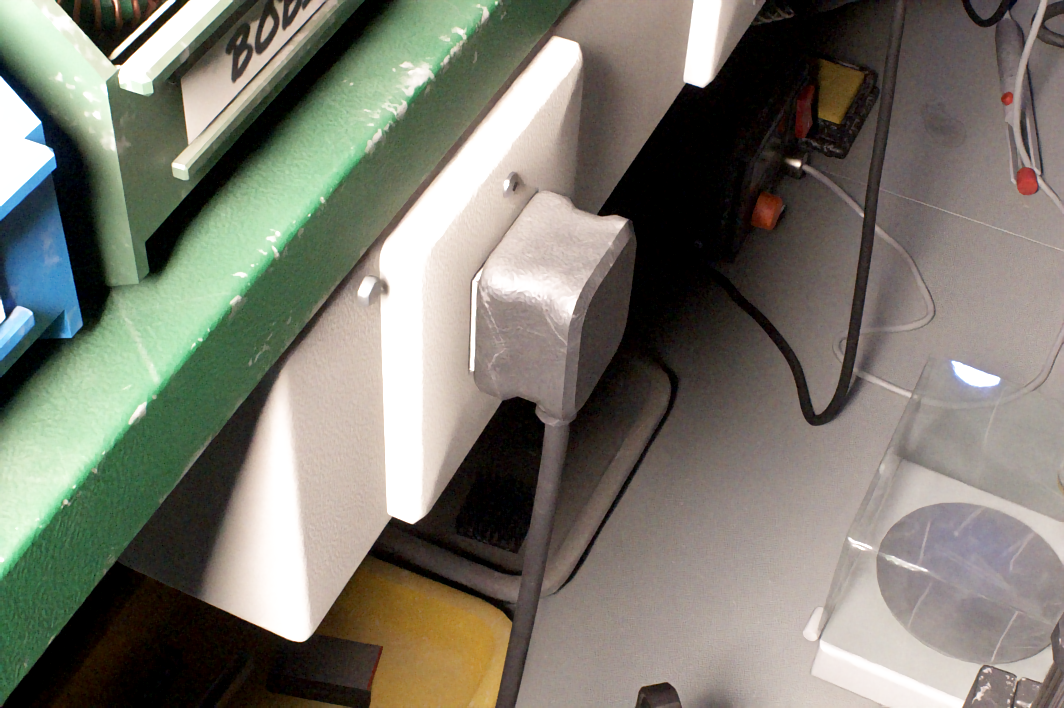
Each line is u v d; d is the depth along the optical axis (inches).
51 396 9.31
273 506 12.30
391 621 30.62
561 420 14.90
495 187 13.13
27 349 9.56
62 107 8.87
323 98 11.41
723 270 38.53
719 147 35.83
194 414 9.99
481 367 14.00
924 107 43.59
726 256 37.81
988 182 41.45
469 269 13.23
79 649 28.60
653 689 23.40
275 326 10.67
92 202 9.32
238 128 10.26
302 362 11.49
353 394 12.64
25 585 8.72
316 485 12.56
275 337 10.73
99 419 9.21
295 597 13.14
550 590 30.26
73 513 8.97
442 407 13.80
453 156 12.90
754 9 20.08
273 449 11.80
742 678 30.53
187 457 10.10
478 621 29.60
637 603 31.64
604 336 14.13
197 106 9.55
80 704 28.50
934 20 46.67
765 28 45.83
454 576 30.36
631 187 37.64
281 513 12.34
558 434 15.10
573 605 31.54
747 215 37.63
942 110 43.55
